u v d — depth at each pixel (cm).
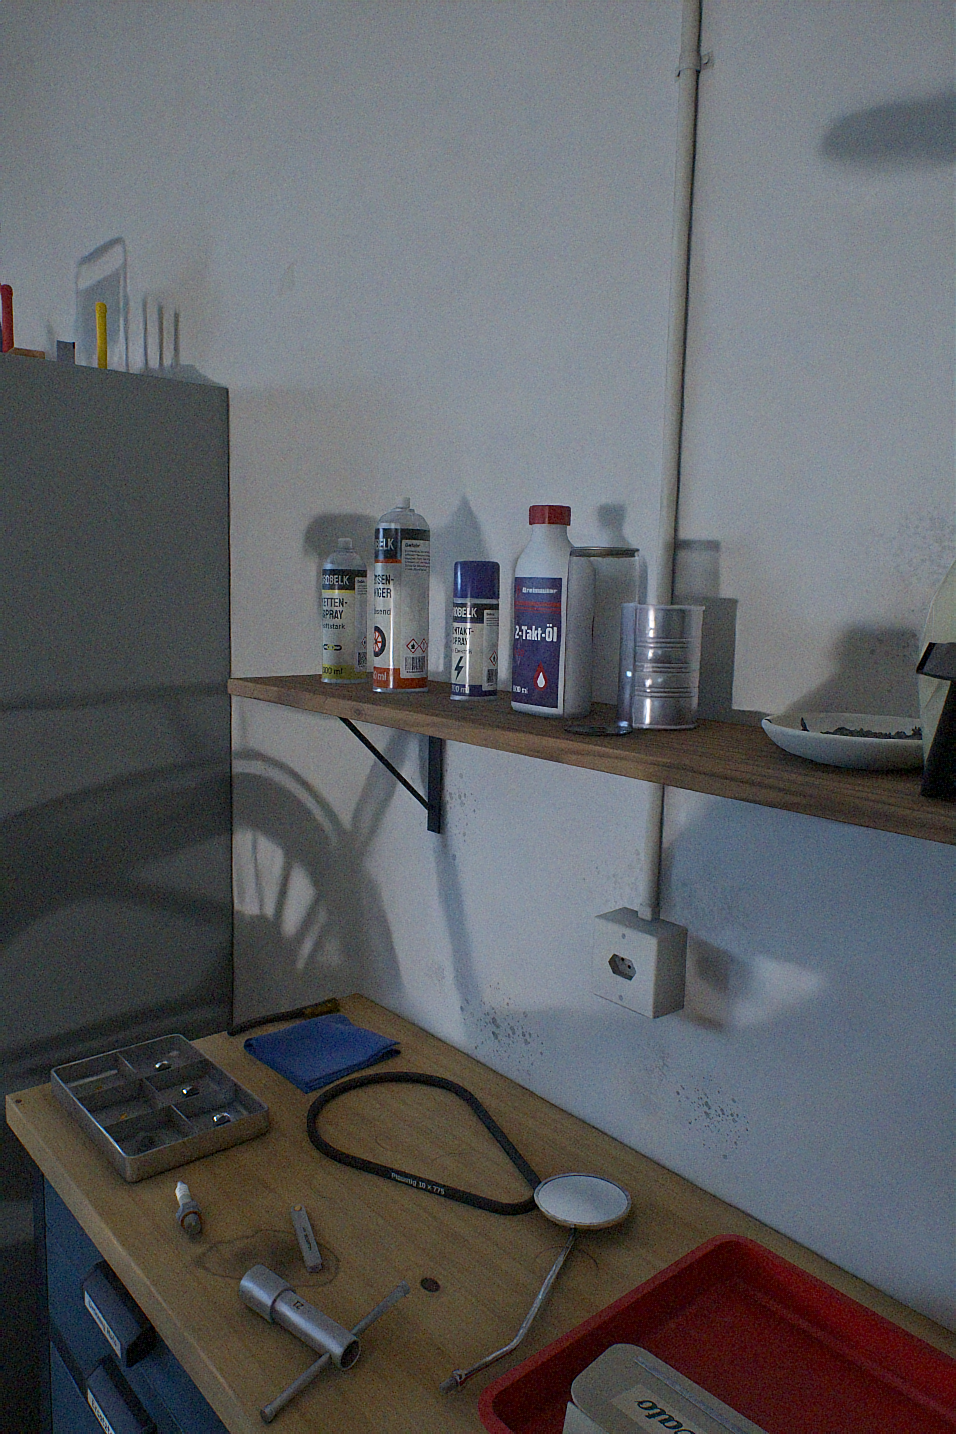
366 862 146.9
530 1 110.8
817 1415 74.6
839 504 87.2
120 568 160.3
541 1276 89.3
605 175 104.4
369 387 138.5
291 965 165.8
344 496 144.9
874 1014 87.8
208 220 170.4
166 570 165.3
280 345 155.5
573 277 108.7
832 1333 81.9
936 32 78.4
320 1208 98.2
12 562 149.8
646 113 99.9
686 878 102.5
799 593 90.7
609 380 105.9
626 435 104.6
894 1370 77.9
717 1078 101.2
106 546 158.5
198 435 166.2
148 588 163.6
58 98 218.3
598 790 111.0
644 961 101.2
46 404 150.4
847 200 84.8
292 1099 118.7
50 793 157.2
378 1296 86.3
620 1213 95.1
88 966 164.2
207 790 174.5
